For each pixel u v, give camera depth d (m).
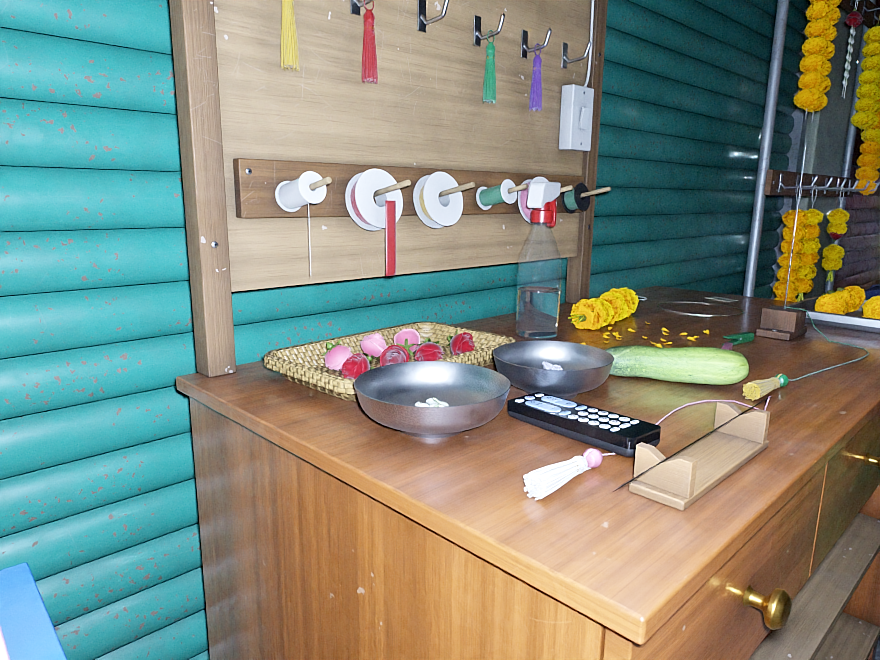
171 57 0.834
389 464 0.521
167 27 0.814
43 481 0.802
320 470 0.579
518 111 1.091
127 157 0.808
